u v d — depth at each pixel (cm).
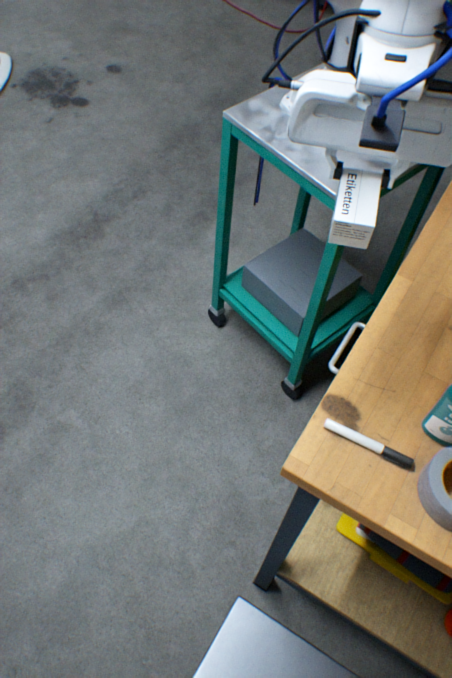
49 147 250.9
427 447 85.7
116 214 229.6
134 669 141.2
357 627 131.8
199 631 146.6
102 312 202.0
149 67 289.4
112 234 223.3
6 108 265.2
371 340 96.3
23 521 160.1
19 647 142.7
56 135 255.8
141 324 199.8
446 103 62.2
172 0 328.8
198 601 150.5
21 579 151.6
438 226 112.5
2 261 213.1
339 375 92.2
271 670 135.6
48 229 223.3
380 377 92.3
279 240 225.6
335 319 177.4
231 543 159.3
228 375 189.8
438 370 93.6
